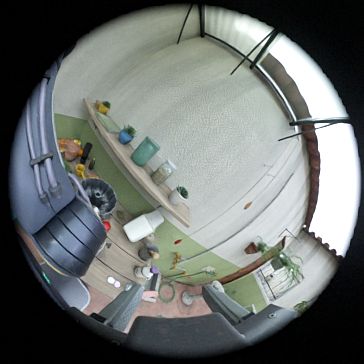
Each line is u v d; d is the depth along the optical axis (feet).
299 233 2.641
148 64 0.960
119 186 1.794
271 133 1.380
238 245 2.289
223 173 1.679
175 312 1.437
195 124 1.452
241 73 0.971
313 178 1.369
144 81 1.143
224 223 1.999
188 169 1.674
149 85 1.188
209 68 1.020
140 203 1.887
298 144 1.330
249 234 2.156
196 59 0.928
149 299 1.411
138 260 1.213
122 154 1.064
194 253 2.350
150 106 1.347
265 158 1.555
